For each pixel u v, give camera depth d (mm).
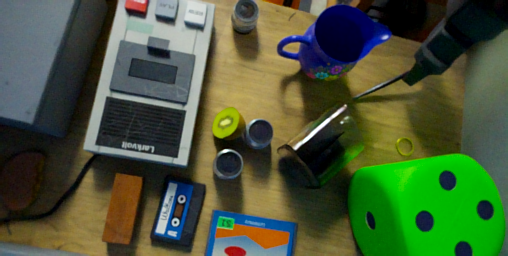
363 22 529
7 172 502
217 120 563
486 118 921
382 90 642
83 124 543
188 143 514
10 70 425
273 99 603
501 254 796
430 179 451
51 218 513
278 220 559
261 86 603
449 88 667
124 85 508
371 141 621
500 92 893
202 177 560
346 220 589
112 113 502
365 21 526
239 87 596
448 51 525
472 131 960
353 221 568
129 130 502
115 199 503
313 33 512
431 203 446
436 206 446
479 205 458
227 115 551
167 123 513
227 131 538
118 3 532
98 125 497
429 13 1290
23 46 432
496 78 916
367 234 526
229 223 545
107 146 494
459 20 485
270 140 538
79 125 542
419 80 594
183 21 544
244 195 567
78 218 519
